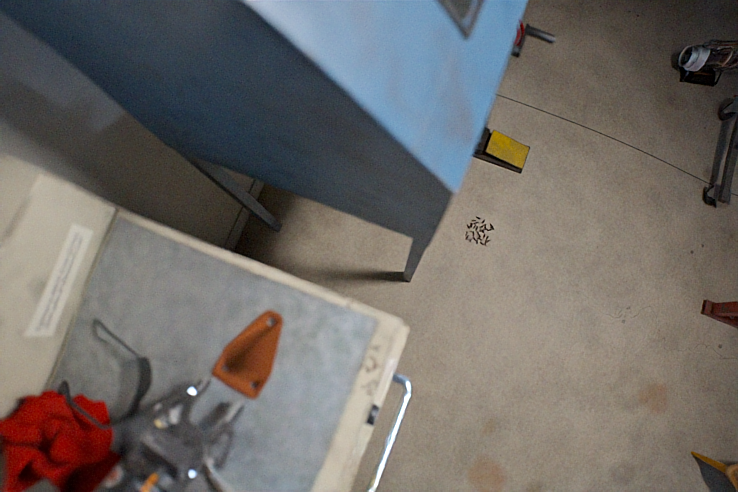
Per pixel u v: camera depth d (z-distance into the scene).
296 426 0.684
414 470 1.524
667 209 1.676
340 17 0.356
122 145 0.903
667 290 1.618
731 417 1.526
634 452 1.512
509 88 1.777
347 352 0.703
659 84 1.777
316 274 1.653
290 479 0.670
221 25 0.343
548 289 1.629
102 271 0.734
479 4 0.486
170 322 0.716
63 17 0.433
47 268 0.624
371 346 0.708
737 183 1.692
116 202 0.953
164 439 0.511
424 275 1.646
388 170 0.531
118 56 0.484
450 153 0.499
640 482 1.491
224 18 0.331
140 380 0.657
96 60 0.523
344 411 0.691
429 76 0.449
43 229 0.592
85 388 0.698
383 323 0.714
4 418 0.647
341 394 0.692
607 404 1.549
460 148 0.511
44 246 0.604
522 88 1.776
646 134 1.734
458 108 0.495
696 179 1.697
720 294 1.610
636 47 1.812
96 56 0.509
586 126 1.742
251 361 0.699
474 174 1.714
